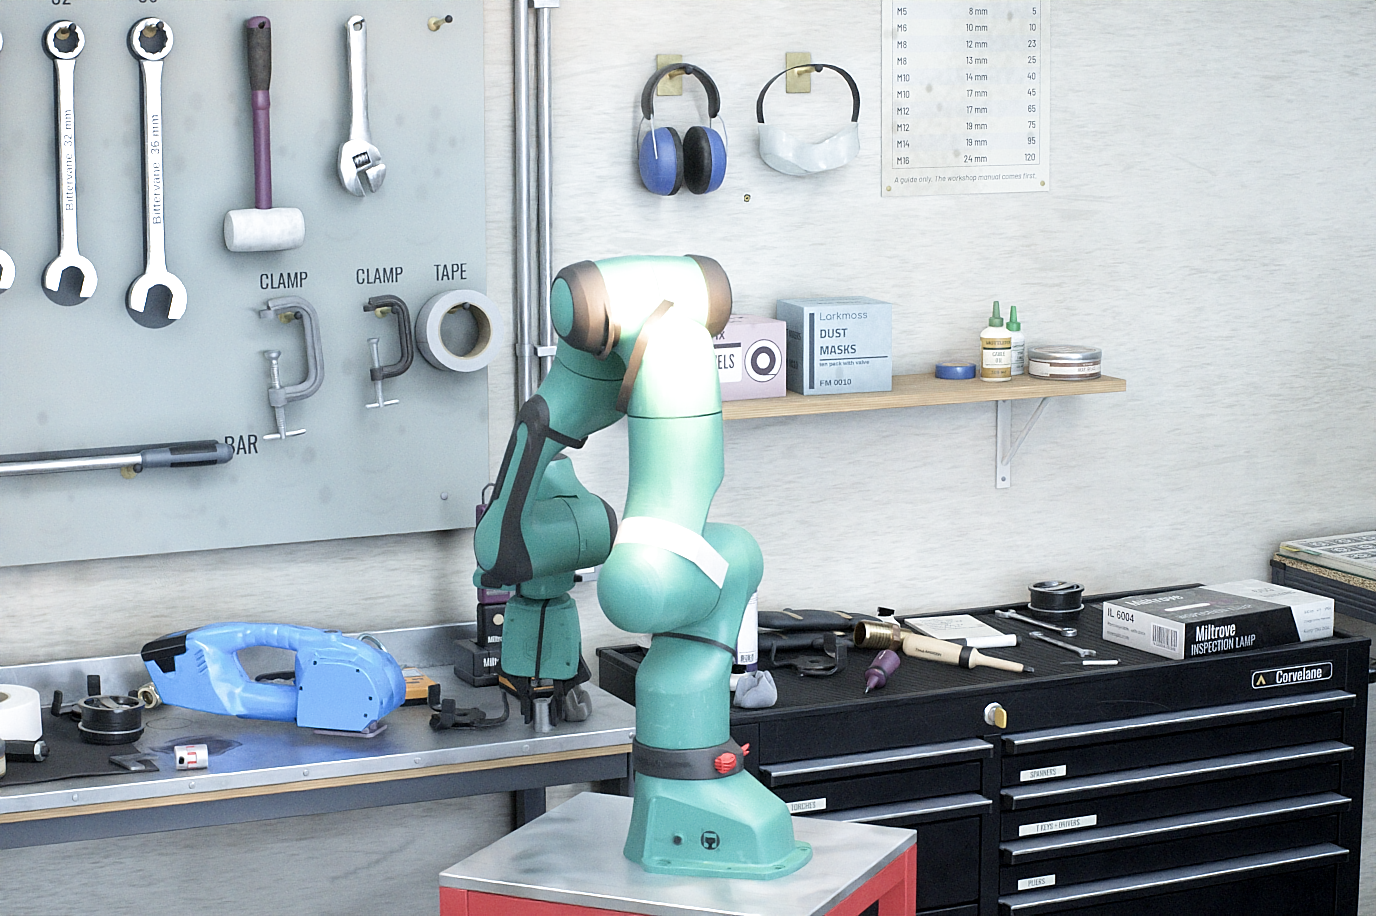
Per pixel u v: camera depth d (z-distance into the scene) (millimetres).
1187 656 4265
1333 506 4940
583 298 3416
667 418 3388
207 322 4056
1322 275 4865
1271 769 4290
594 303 3415
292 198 4082
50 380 3975
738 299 4425
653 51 4313
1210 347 4791
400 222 4152
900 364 4555
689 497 3391
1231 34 4726
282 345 4105
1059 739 4126
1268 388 4850
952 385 4436
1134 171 4684
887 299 4530
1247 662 4281
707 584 3407
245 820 3742
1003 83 4560
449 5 4137
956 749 4057
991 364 4467
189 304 4041
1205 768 4244
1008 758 4133
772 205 4427
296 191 4083
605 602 3374
